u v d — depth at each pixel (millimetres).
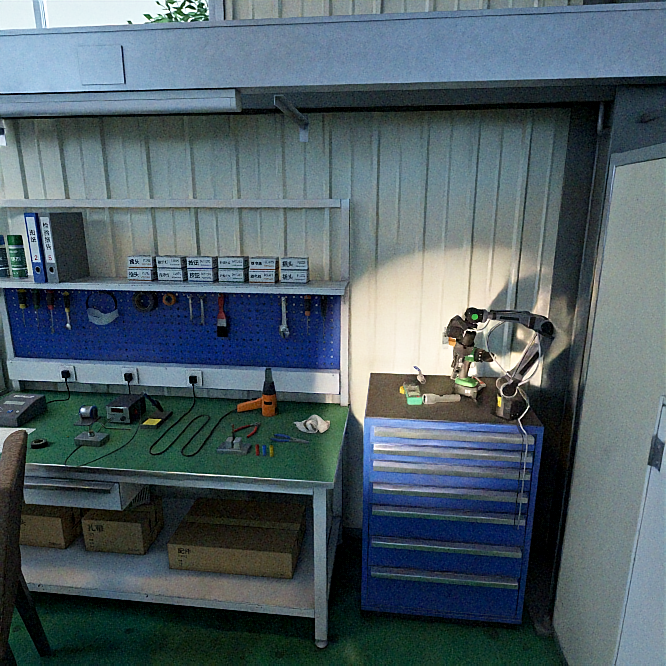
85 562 2267
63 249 2275
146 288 2221
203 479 1865
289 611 2023
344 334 2397
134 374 2506
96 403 2526
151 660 1993
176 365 2507
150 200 2341
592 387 1781
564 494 2020
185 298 2455
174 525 2530
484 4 2028
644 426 1415
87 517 2309
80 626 2154
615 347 1610
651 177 1416
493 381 2339
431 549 2018
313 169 2285
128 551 2318
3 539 1470
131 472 1895
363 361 2492
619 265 1598
